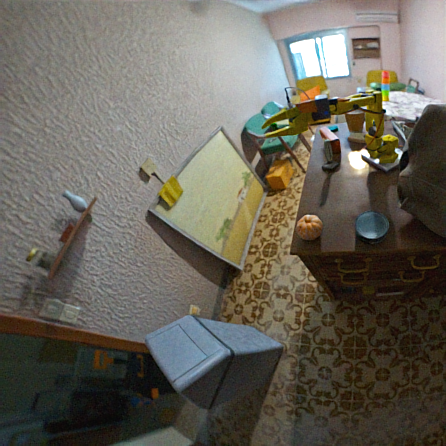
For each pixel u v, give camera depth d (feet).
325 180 1.864
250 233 5.519
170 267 2.872
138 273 2.055
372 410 2.388
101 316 1.098
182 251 3.257
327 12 4.819
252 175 5.874
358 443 1.919
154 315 2.231
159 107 2.065
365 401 2.547
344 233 1.442
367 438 1.969
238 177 5.130
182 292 3.110
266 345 2.906
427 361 2.757
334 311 3.839
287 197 6.290
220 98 3.963
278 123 7.206
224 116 4.361
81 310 0.782
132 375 1.899
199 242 3.536
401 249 1.269
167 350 1.352
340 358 3.208
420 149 1.131
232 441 1.984
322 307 3.940
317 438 2.112
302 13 4.869
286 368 3.220
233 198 4.884
